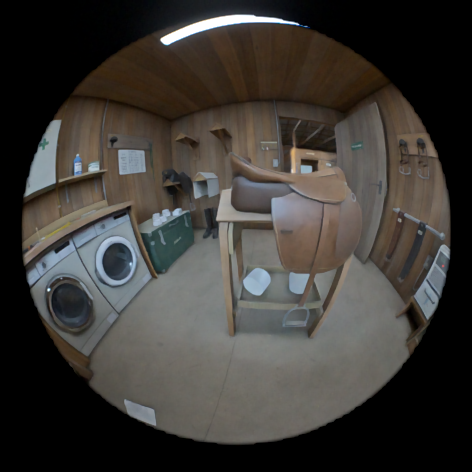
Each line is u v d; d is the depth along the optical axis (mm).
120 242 820
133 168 1343
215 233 2191
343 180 375
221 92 1203
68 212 510
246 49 355
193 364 477
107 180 974
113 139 821
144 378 278
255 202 441
